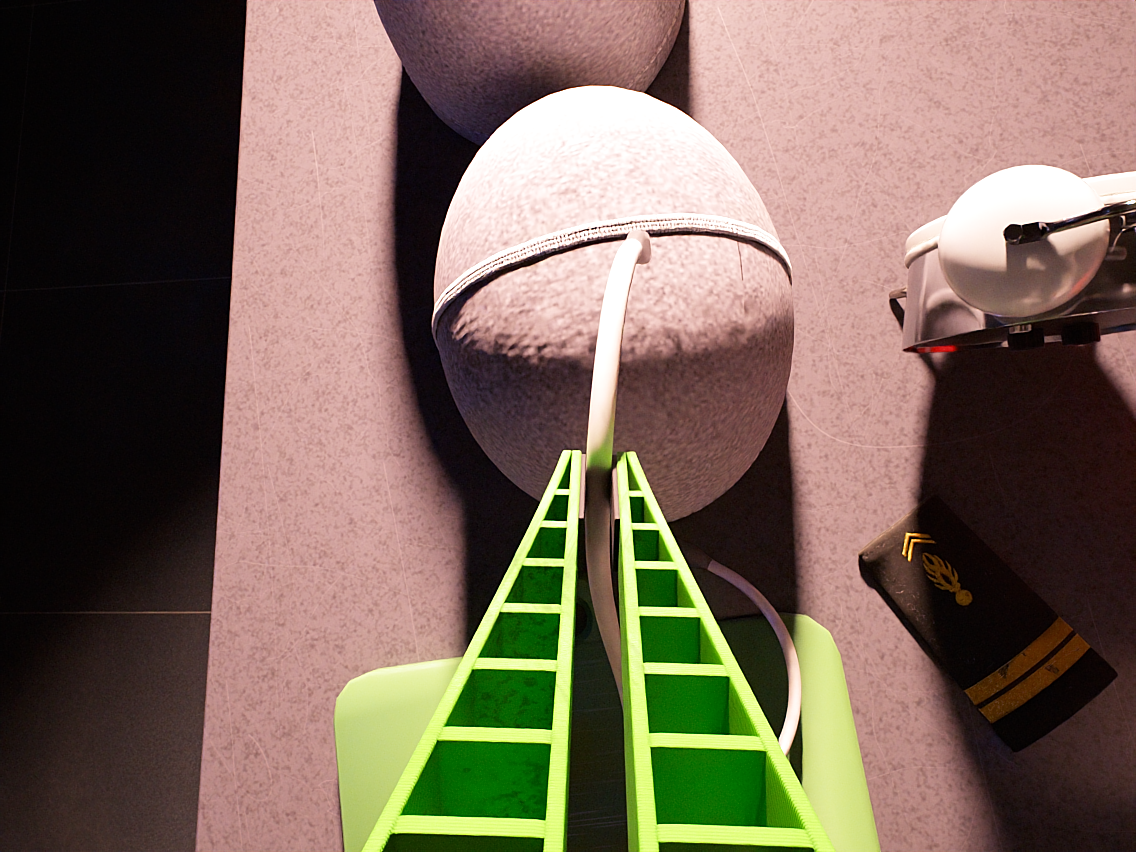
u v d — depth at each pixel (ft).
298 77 1.515
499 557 1.314
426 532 1.339
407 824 0.272
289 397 1.415
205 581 4.605
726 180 0.978
